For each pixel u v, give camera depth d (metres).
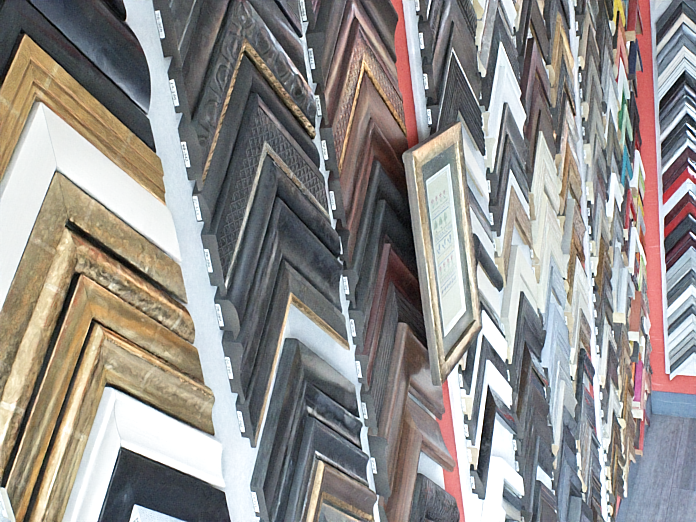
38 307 0.558
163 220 0.666
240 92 0.764
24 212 0.544
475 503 1.425
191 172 0.716
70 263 0.578
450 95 1.269
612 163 2.575
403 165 1.093
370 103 1.010
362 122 0.990
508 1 1.536
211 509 0.730
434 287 1.096
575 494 2.058
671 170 3.141
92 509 0.602
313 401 0.891
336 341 0.944
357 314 0.987
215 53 0.728
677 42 2.987
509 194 1.553
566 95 1.966
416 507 1.132
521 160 1.633
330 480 0.919
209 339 0.751
